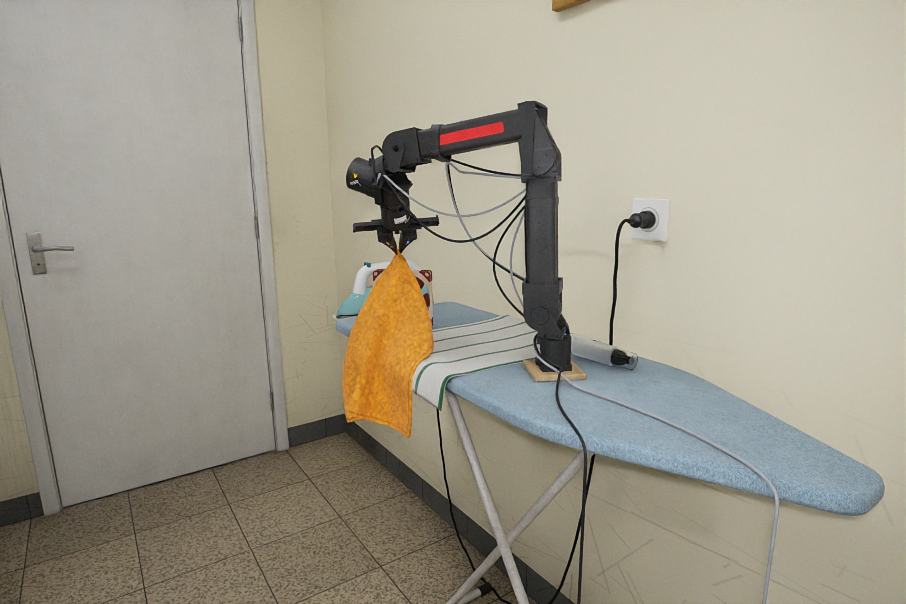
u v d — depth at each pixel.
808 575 0.929
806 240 0.868
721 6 0.929
